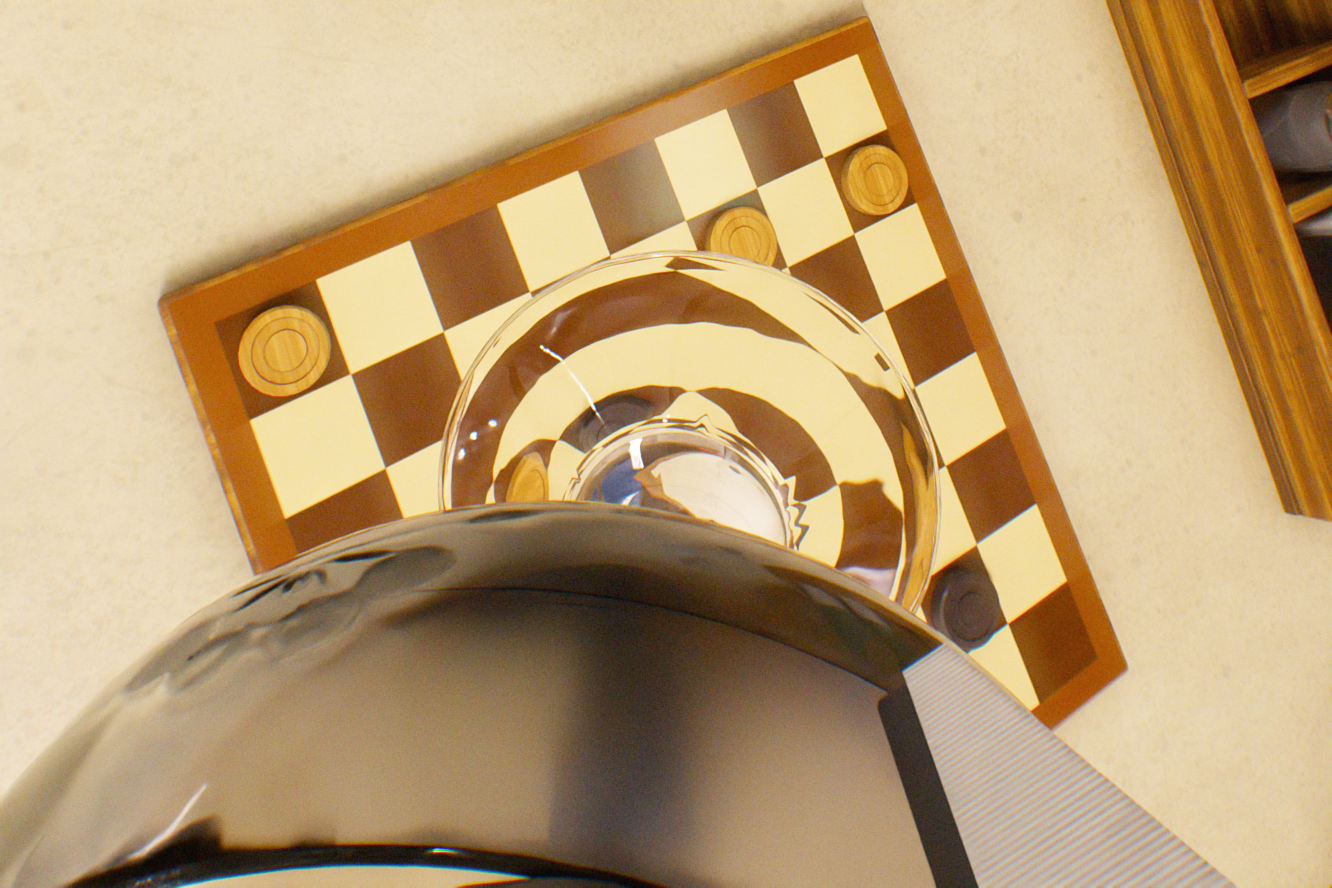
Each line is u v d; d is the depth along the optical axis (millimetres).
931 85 538
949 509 483
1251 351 560
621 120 462
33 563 372
